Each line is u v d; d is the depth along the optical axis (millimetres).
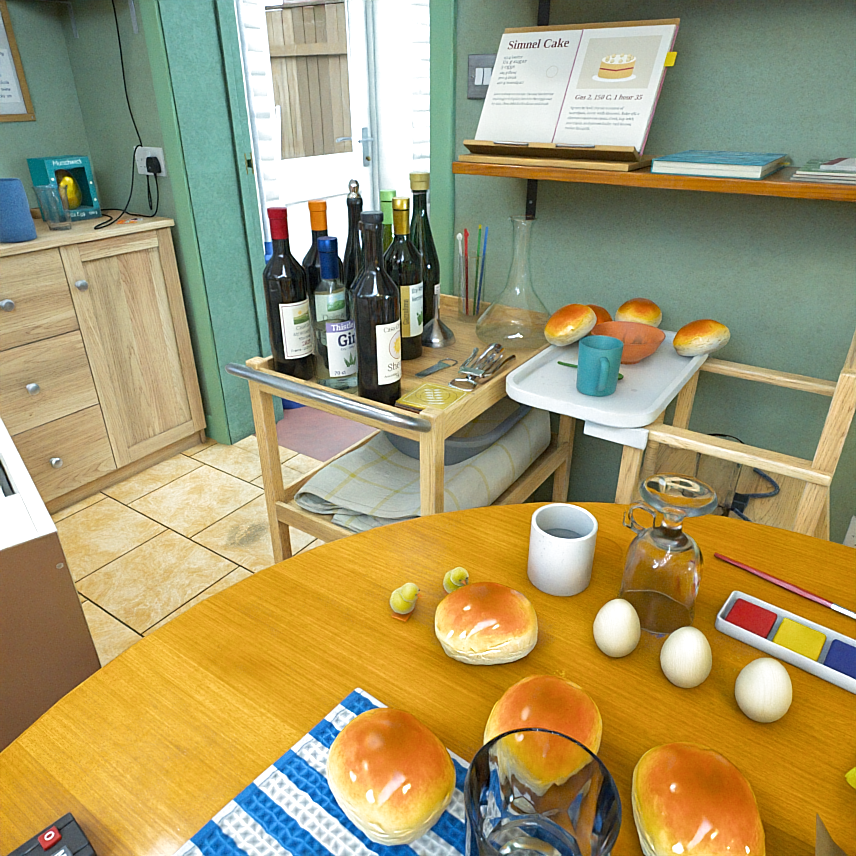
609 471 1641
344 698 590
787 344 1297
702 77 1203
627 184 1116
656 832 446
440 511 1082
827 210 1174
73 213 2125
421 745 481
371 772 465
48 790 513
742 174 1020
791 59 1120
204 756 539
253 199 2337
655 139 1288
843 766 529
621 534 805
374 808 456
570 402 1039
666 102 1252
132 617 1723
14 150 2143
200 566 1907
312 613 686
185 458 2468
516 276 1576
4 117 2083
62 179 2091
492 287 1625
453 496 1206
